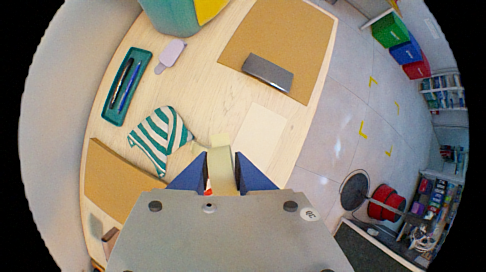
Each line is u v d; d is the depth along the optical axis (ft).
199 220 0.192
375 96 4.640
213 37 1.209
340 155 4.534
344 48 4.457
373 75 4.617
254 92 1.258
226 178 0.452
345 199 4.506
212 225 0.187
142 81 1.166
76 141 0.999
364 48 4.557
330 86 4.427
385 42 4.354
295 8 1.256
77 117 0.941
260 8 1.225
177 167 1.222
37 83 0.255
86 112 1.061
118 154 1.163
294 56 1.269
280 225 0.190
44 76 0.329
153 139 1.123
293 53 1.268
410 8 1.770
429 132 5.362
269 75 1.196
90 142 1.046
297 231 0.179
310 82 1.290
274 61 1.255
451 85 2.114
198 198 0.235
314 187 4.482
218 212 0.210
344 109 4.499
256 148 1.272
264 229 0.184
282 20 1.249
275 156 1.291
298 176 4.415
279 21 1.246
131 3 0.898
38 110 0.361
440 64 2.375
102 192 1.071
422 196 4.955
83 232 1.117
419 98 5.106
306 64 1.282
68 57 0.548
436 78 3.408
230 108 1.245
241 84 1.247
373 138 4.672
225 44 1.222
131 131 1.150
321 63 1.296
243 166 0.437
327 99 4.428
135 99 1.166
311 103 1.306
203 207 0.212
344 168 4.569
